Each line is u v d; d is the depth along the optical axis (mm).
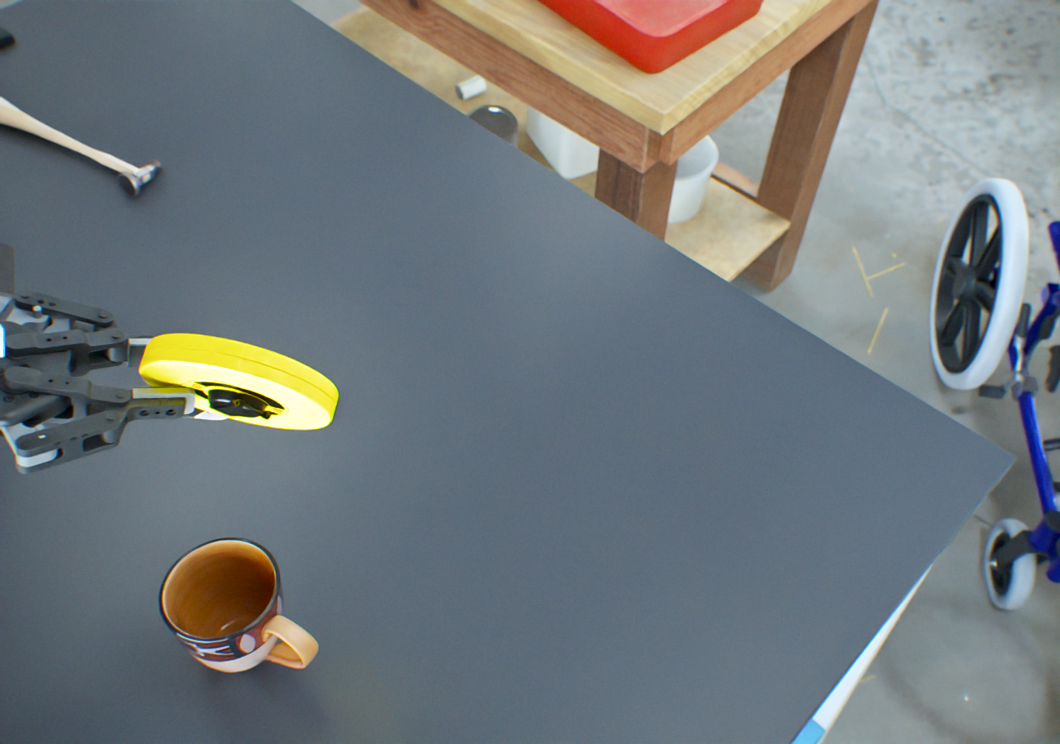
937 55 2919
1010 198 1996
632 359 1140
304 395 702
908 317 2354
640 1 1532
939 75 2868
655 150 1498
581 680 922
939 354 2240
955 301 2386
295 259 1212
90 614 948
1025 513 2061
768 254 2309
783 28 1531
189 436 1062
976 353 2036
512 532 1007
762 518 1026
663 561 994
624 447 1070
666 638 948
